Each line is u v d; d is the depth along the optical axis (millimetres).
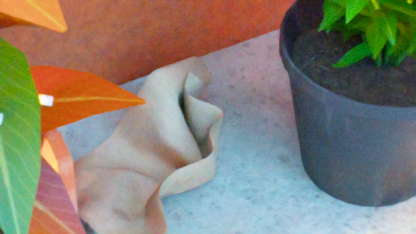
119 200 765
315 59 740
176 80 798
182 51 905
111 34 848
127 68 883
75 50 839
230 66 907
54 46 824
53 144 573
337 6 697
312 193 789
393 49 682
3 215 425
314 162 772
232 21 914
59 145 573
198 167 753
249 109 863
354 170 744
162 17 866
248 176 803
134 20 852
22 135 436
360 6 624
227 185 795
